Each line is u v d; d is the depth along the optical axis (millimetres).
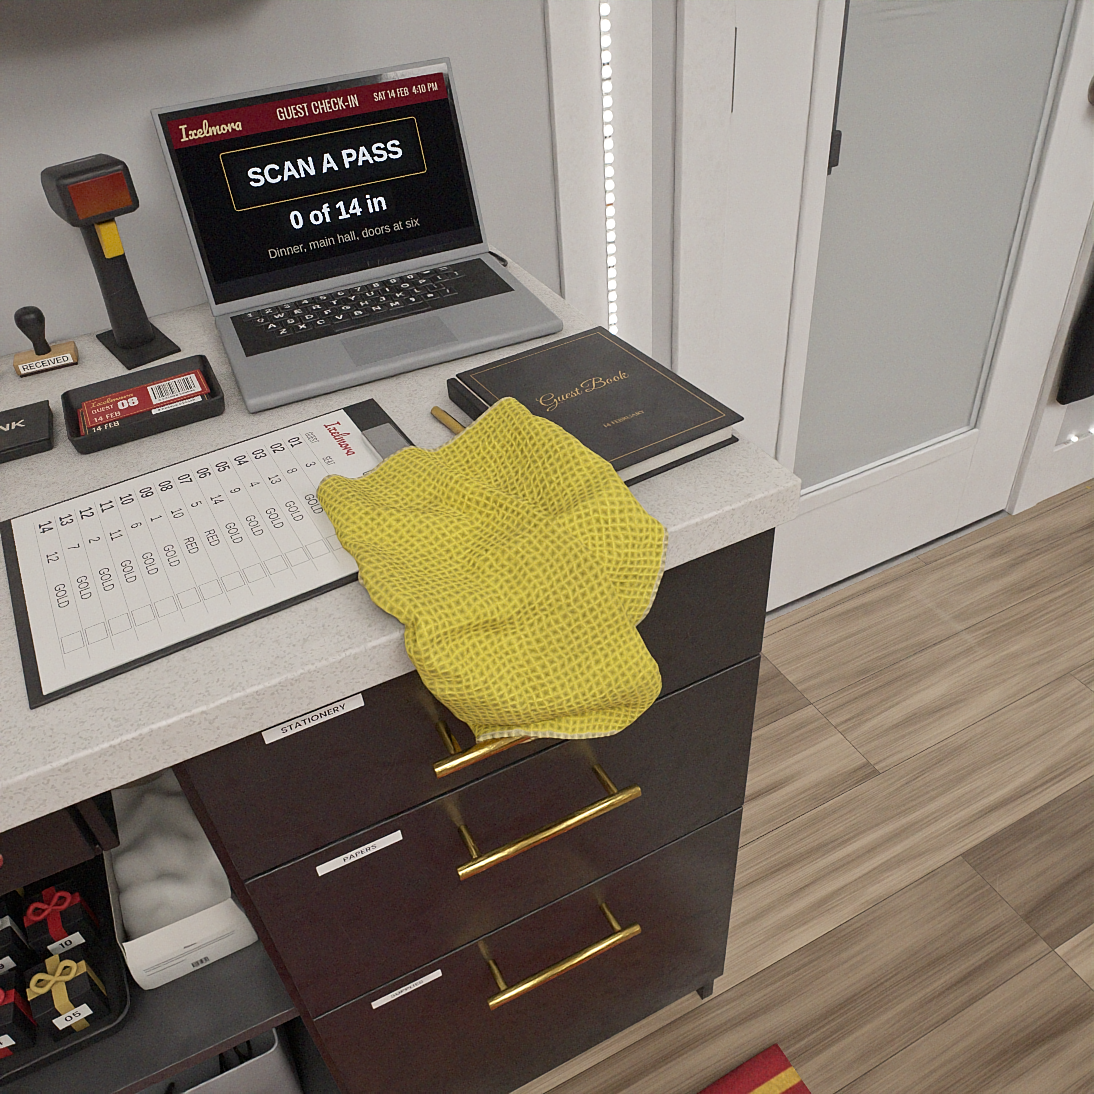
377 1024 898
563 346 852
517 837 829
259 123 931
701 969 1180
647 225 1238
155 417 809
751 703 884
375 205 994
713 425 732
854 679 1732
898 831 1478
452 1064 1016
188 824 990
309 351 892
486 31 1021
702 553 699
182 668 593
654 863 969
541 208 1169
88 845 637
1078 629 1788
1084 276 1718
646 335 1338
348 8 947
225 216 945
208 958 893
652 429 733
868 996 1280
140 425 807
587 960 926
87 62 870
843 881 1418
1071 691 1671
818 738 1632
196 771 617
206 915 866
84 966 846
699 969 1178
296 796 673
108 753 552
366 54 979
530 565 630
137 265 991
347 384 854
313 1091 1131
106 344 966
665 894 1020
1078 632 1782
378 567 623
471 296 963
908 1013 1258
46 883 976
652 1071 1225
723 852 1027
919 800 1519
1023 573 1922
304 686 593
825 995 1286
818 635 1826
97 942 913
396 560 639
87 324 1000
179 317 1014
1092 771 1536
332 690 606
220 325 953
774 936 1358
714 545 700
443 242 1031
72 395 860
